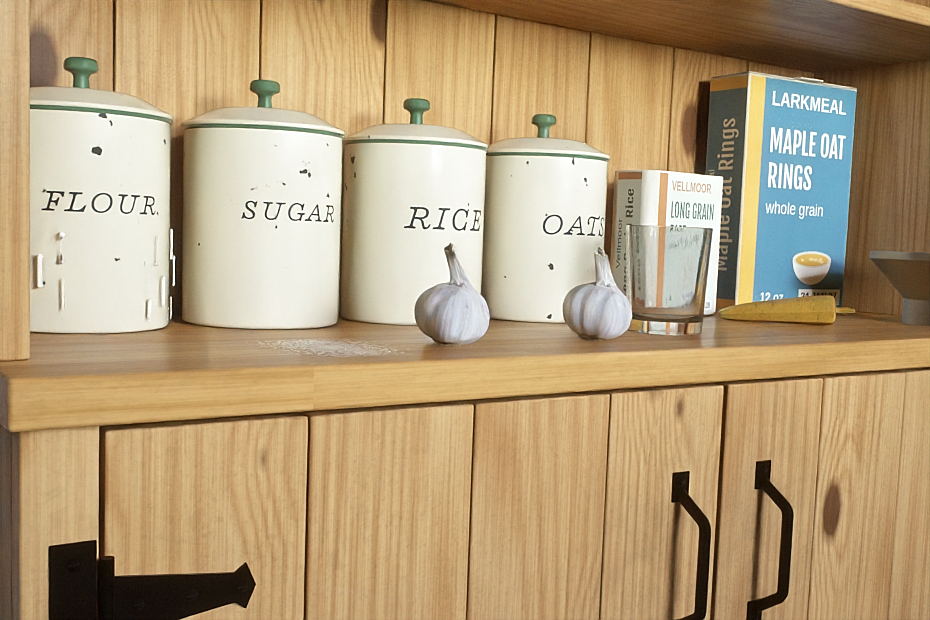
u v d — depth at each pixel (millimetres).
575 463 799
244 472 646
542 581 792
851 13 1063
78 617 595
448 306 772
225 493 640
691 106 1317
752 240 1276
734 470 903
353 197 957
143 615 616
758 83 1256
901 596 1066
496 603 768
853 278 1404
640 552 848
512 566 774
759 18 1104
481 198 979
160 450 615
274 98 1003
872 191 1378
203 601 636
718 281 1295
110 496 601
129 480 606
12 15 603
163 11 936
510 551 771
